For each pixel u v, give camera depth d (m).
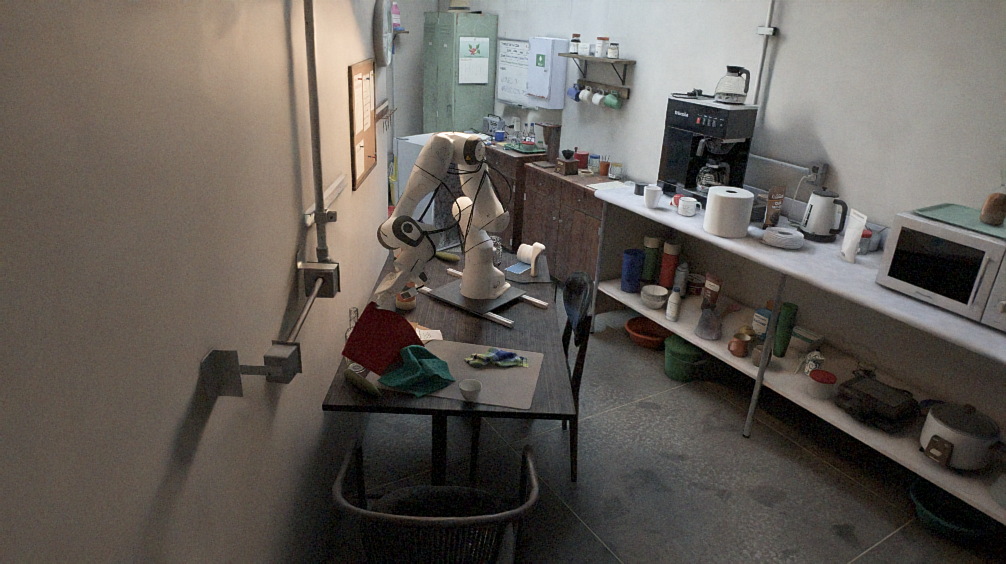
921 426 2.639
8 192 0.686
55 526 0.785
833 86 3.050
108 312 0.890
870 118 2.923
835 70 3.028
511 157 4.853
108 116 0.868
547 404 1.973
